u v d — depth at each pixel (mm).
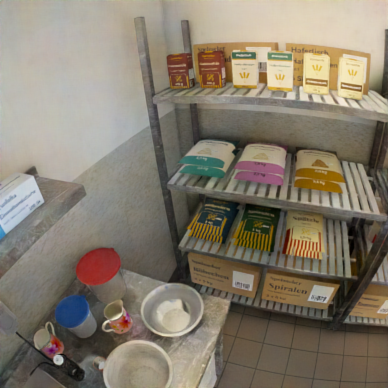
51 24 625
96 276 802
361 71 740
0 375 541
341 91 825
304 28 1004
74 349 711
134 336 762
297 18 987
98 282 777
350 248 1559
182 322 798
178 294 854
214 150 1272
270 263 1313
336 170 1024
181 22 1185
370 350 1216
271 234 1365
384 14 756
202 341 732
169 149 1583
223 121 1494
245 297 1647
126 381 613
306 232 1321
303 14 961
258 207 1572
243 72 946
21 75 589
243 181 1208
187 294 838
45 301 792
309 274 1233
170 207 1349
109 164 1075
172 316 821
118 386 577
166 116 1481
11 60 539
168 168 1608
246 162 1161
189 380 621
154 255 1589
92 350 713
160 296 842
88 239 1006
